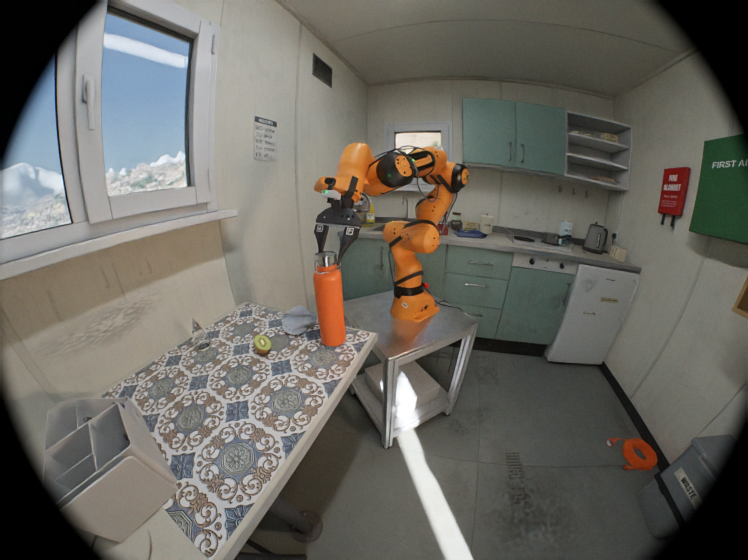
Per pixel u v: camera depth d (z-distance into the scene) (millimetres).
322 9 676
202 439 298
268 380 485
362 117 1695
